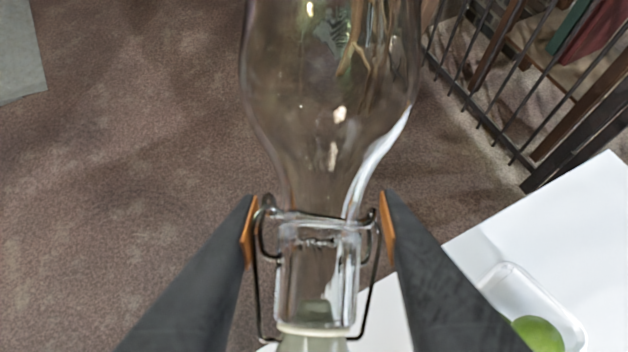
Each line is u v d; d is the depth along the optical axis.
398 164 1.763
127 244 1.586
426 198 1.679
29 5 2.327
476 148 1.803
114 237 1.601
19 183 1.729
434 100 1.944
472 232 0.652
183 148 1.814
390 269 1.528
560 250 0.635
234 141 1.831
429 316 0.093
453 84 1.852
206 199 1.684
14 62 2.068
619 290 0.602
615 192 0.686
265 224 1.626
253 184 1.718
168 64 2.079
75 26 2.235
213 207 1.665
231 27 2.217
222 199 1.684
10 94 1.952
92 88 2.000
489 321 0.090
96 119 1.902
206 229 1.616
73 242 1.592
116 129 1.871
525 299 0.535
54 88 2.003
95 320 1.442
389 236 0.125
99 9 2.306
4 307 1.466
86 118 1.905
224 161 1.778
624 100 1.137
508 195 1.683
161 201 1.681
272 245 1.581
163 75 2.040
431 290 0.099
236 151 1.804
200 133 1.855
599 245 0.638
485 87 1.984
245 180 1.728
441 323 0.090
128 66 2.074
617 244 0.639
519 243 0.641
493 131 1.732
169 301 0.102
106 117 1.907
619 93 1.143
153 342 0.090
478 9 2.125
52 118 1.907
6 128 1.880
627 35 2.169
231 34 2.189
